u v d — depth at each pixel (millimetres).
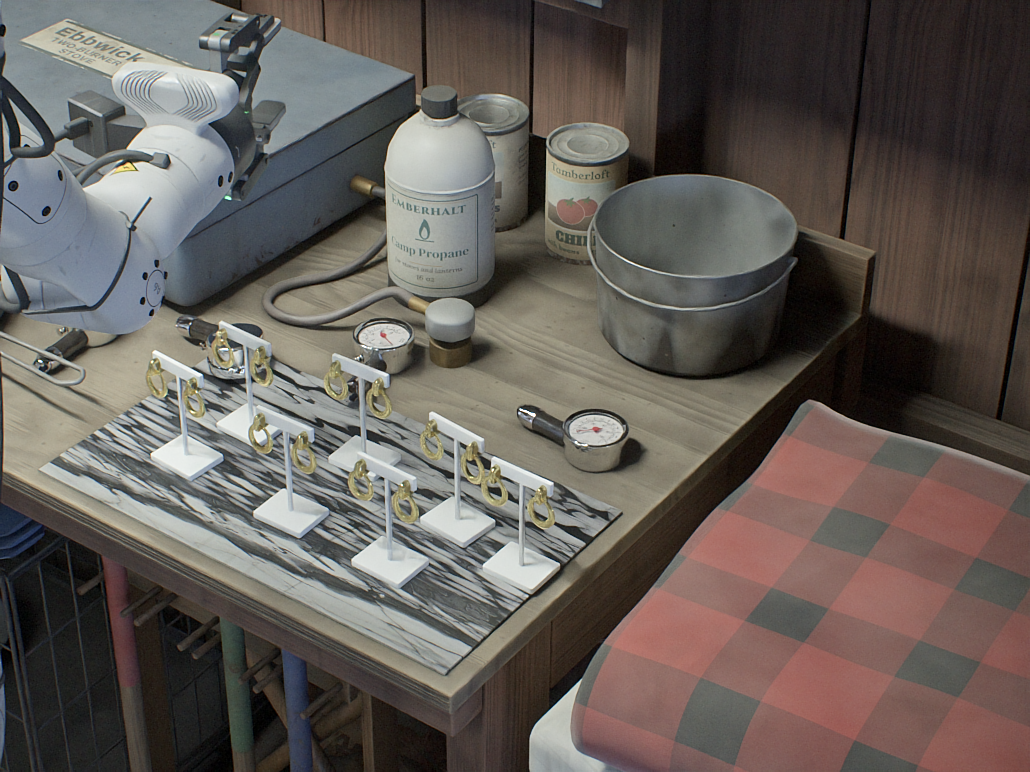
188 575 1640
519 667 1611
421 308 1858
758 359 1870
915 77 1910
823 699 1379
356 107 1992
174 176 1461
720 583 1481
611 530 1669
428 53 2253
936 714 1367
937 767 1332
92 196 1341
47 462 1737
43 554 2145
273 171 1926
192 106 1487
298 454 1744
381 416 1686
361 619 1575
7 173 1234
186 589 1679
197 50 2087
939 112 1912
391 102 2033
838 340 1905
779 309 1850
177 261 1880
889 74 1925
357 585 1607
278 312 1910
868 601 1467
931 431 2030
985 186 1920
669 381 1841
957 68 1880
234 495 1698
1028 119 1862
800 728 1363
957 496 1567
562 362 1864
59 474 1719
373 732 2064
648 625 1440
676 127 2031
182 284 1893
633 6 1946
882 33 1909
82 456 1739
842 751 1349
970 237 1956
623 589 1723
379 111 2023
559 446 1761
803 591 1476
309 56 2078
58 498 1700
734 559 1505
